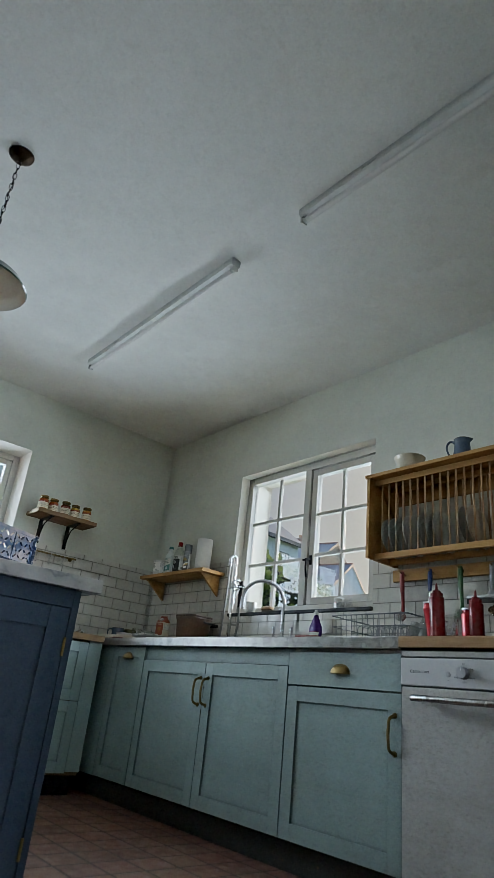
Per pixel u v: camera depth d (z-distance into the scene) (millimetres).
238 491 4377
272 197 2553
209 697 2991
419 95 2070
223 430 4799
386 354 3573
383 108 2128
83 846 2452
